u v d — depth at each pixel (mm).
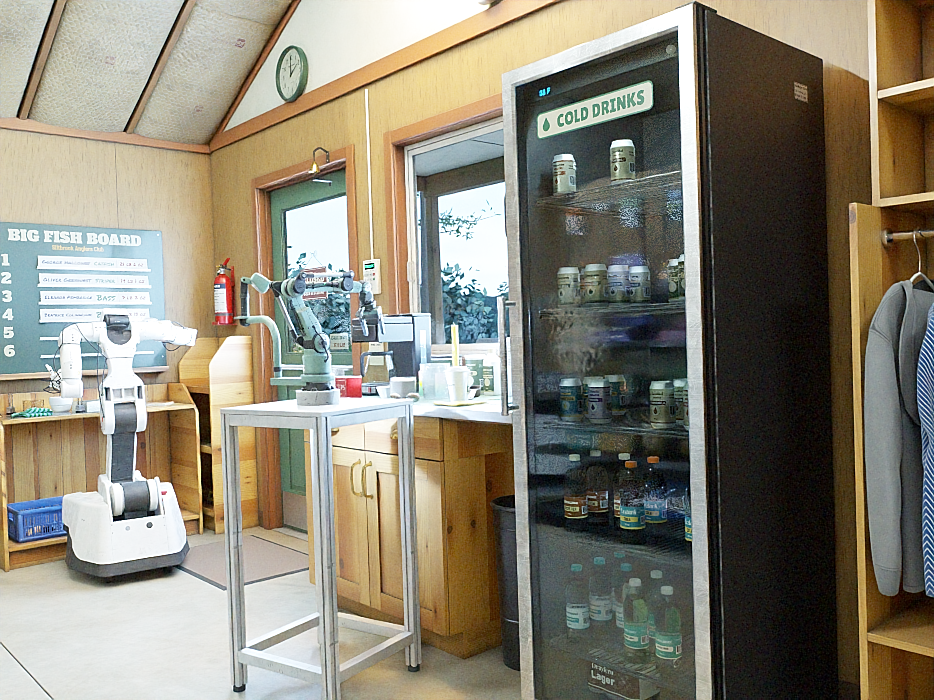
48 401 4751
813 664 2282
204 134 5270
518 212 2370
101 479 4304
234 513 2680
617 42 2077
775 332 2157
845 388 2367
